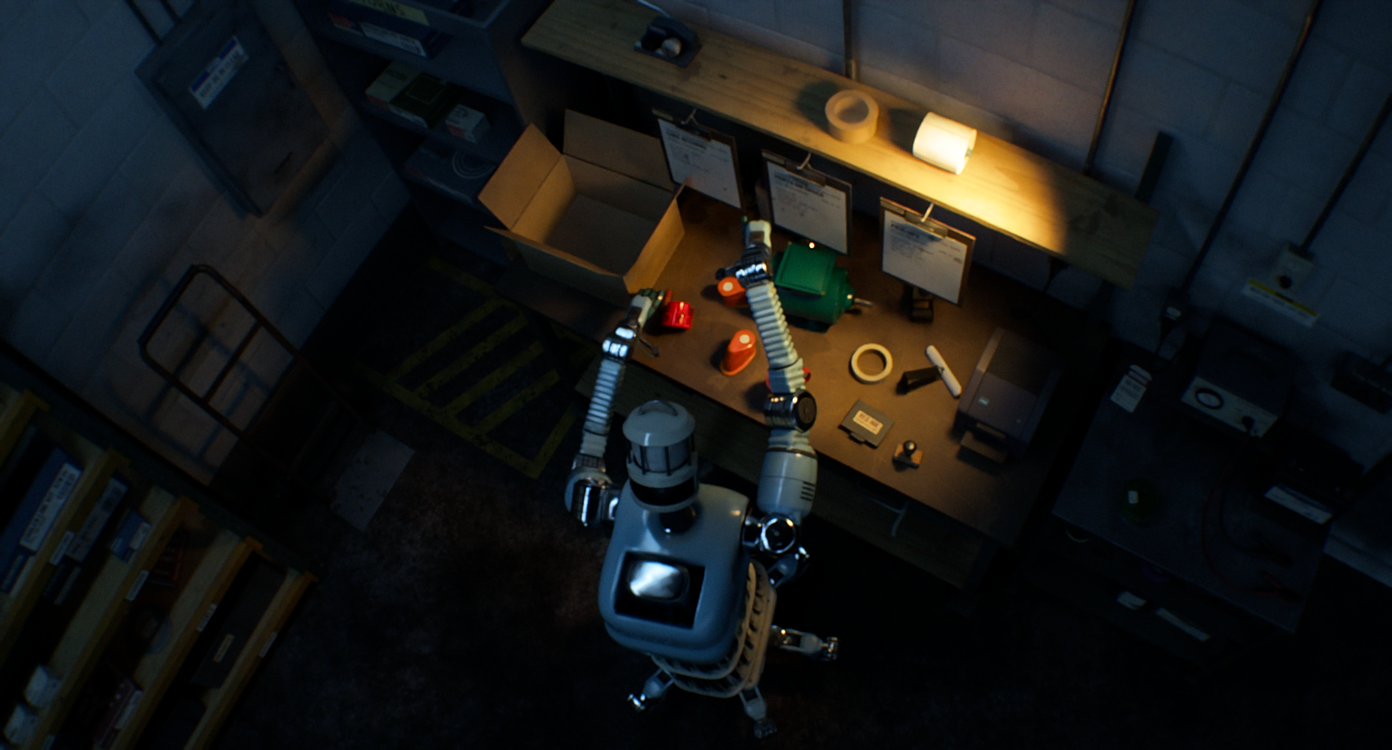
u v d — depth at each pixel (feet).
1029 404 8.070
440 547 11.941
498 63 8.454
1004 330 8.402
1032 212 7.081
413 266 13.528
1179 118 6.325
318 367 12.601
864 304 8.888
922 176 7.311
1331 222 6.169
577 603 11.467
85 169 8.144
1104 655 10.436
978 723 10.347
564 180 9.747
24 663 8.564
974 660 10.635
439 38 9.258
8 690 8.459
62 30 7.237
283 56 9.797
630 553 7.496
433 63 9.302
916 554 10.468
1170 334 8.457
